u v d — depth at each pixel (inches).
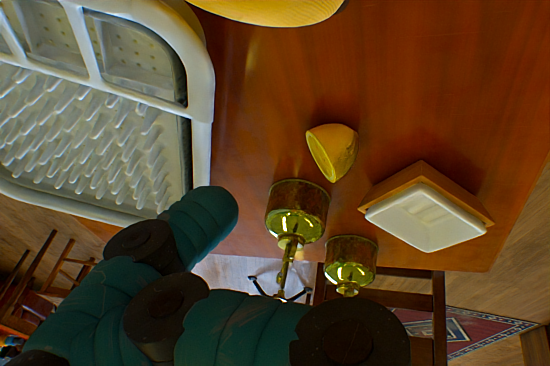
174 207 3.81
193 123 12.38
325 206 18.87
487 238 20.12
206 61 10.06
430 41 11.52
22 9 10.93
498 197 17.12
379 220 17.22
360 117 14.62
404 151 15.75
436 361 38.40
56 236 115.28
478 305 101.57
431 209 17.32
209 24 12.40
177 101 12.05
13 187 19.51
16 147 17.52
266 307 2.45
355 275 21.52
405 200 16.94
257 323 2.31
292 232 18.04
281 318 2.33
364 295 43.23
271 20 6.95
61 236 114.50
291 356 2.08
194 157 13.97
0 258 147.14
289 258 17.67
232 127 16.41
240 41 12.73
